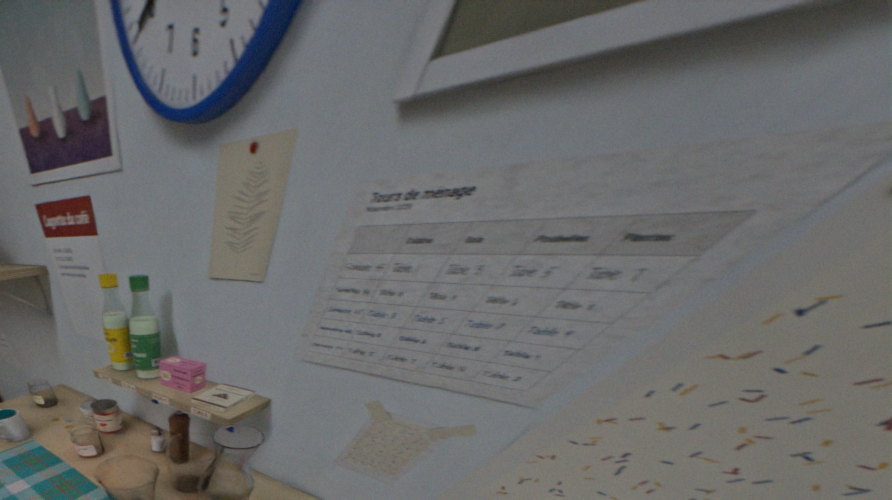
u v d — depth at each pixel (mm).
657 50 175
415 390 377
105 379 681
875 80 150
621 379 264
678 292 219
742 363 222
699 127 181
